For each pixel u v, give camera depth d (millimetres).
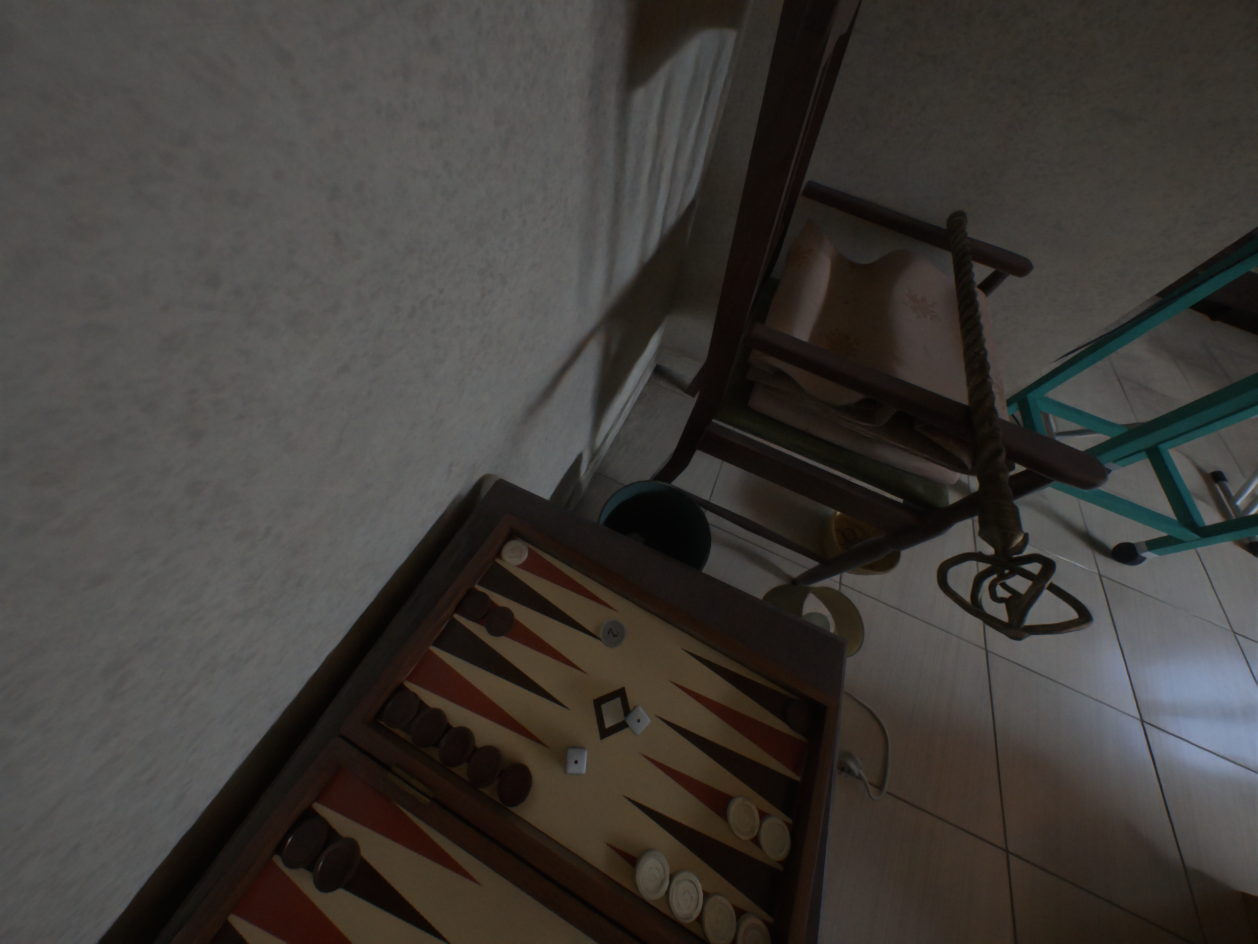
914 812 779
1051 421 1477
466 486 405
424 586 355
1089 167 629
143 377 137
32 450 120
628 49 343
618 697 329
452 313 273
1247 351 2131
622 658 345
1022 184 673
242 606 214
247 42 126
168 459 154
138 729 188
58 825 173
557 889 251
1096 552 1209
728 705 339
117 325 126
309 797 261
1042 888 748
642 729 307
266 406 181
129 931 236
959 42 585
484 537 388
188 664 199
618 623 358
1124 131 588
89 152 107
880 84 648
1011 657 984
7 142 96
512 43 224
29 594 133
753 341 472
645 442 1150
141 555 159
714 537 1024
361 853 259
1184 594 1179
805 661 375
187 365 147
